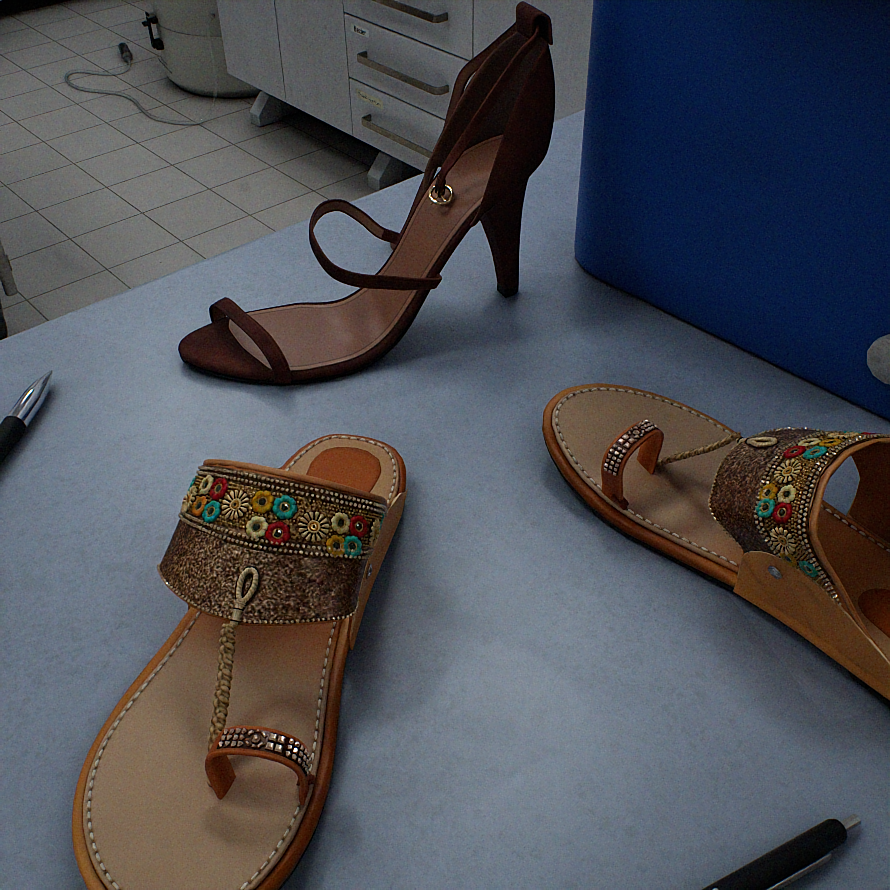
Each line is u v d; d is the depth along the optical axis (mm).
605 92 566
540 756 383
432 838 359
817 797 368
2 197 2706
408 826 363
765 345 563
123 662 421
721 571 440
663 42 523
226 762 357
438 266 561
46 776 381
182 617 438
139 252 2468
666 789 372
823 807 365
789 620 416
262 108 2999
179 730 382
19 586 454
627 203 591
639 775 377
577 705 400
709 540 453
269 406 550
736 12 485
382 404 549
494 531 474
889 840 355
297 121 3052
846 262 503
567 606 439
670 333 595
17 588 453
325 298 631
